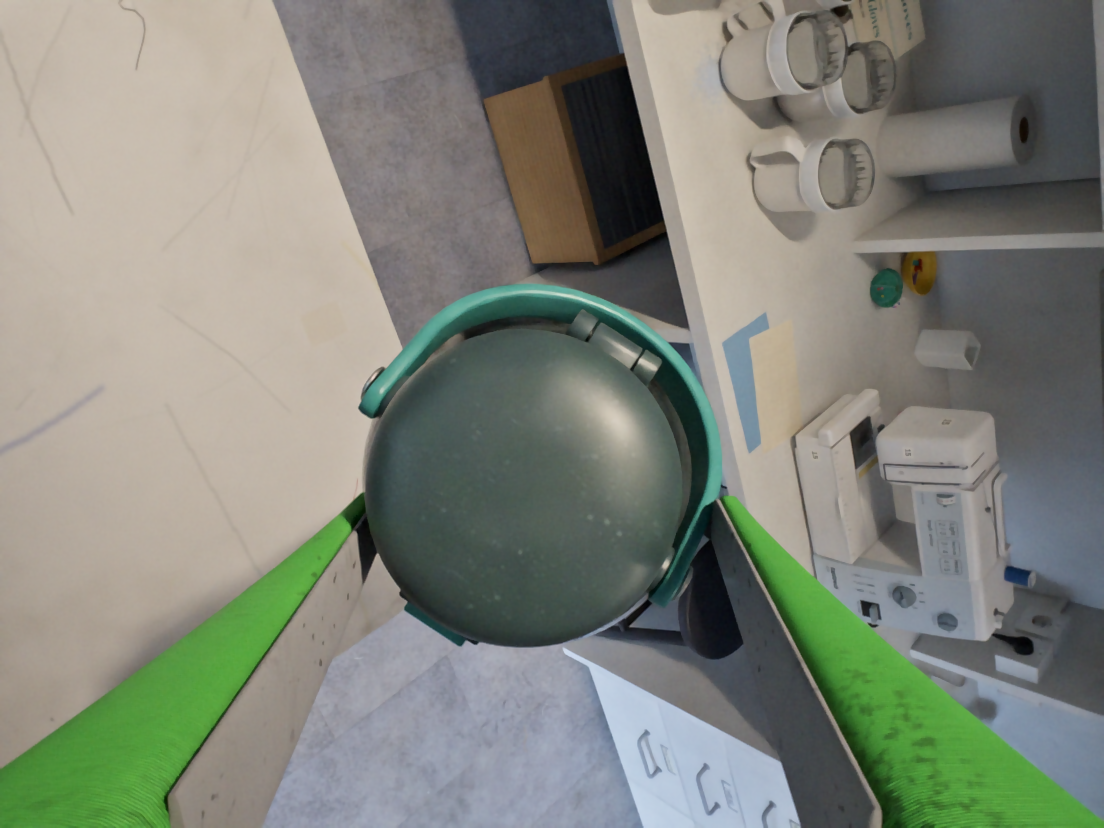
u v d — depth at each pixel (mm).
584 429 126
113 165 451
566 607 126
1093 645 1611
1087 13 1241
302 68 1501
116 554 476
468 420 126
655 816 2160
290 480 540
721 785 1808
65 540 457
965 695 1987
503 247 1839
